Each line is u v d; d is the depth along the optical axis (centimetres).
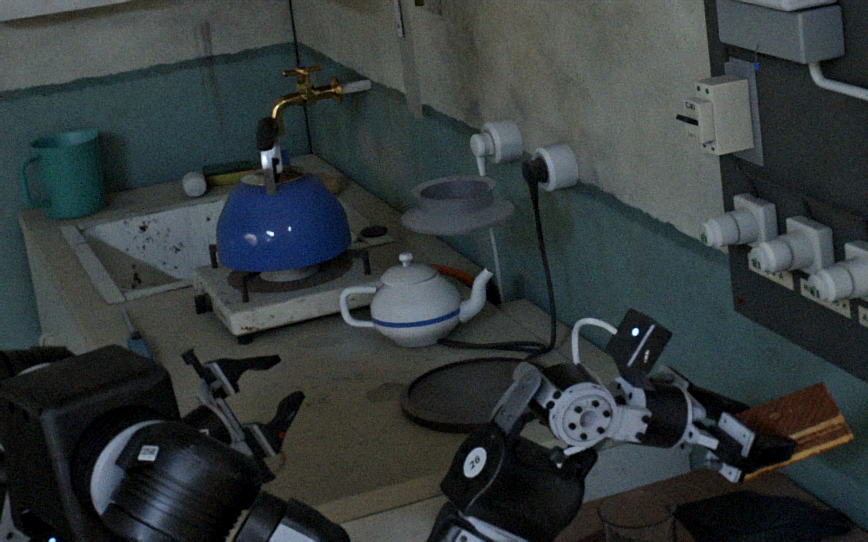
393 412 210.8
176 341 244.0
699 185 190.1
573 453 136.2
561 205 228.7
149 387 141.6
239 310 238.3
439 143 271.1
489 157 239.9
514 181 243.4
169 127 334.3
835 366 170.0
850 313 162.8
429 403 208.8
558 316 237.5
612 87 206.5
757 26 159.3
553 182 220.5
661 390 136.4
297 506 133.7
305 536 129.7
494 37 239.9
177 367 233.7
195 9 332.9
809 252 163.0
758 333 183.8
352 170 321.7
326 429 207.8
